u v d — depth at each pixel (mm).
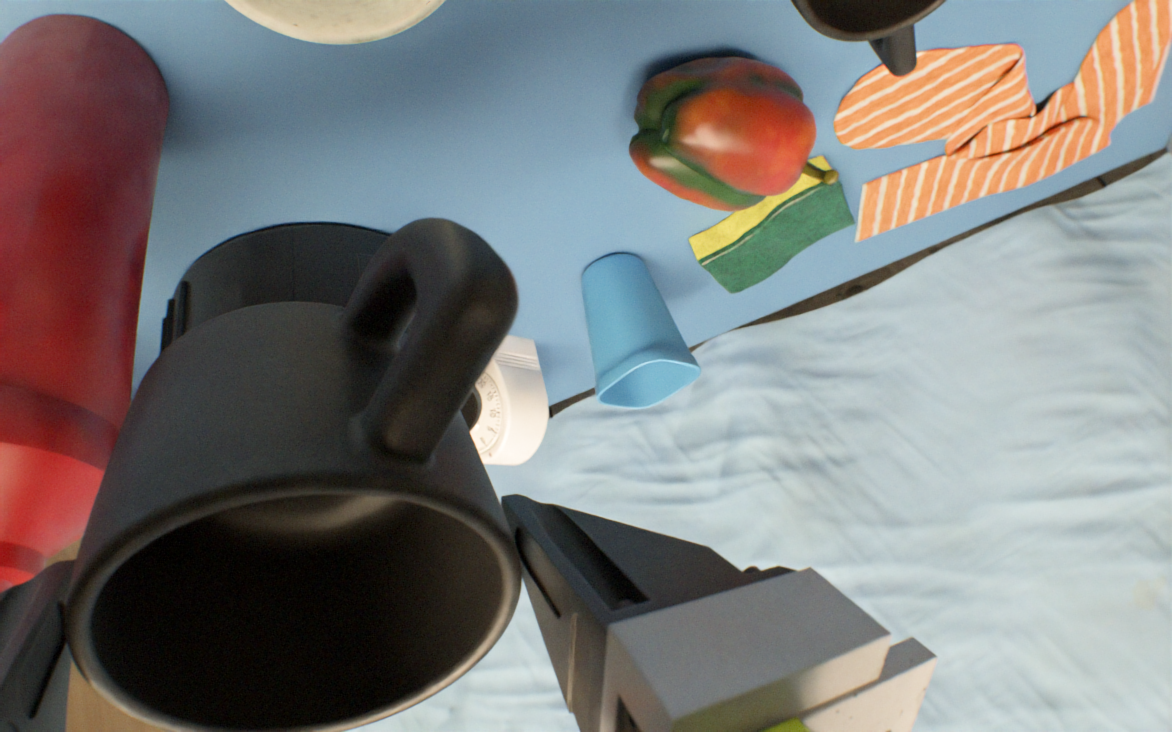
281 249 331
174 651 125
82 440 158
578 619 112
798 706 93
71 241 176
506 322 97
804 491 541
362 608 160
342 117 294
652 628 98
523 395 486
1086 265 527
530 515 142
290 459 95
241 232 338
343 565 169
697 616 101
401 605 158
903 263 798
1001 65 374
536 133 337
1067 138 449
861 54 344
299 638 150
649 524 596
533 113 324
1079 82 403
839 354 598
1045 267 536
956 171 467
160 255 334
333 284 329
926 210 506
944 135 424
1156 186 531
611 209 408
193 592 140
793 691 91
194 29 235
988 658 469
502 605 133
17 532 146
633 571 117
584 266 455
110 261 189
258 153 297
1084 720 428
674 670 89
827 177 317
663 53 312
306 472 94
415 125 311
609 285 432
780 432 566
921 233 542
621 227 427
